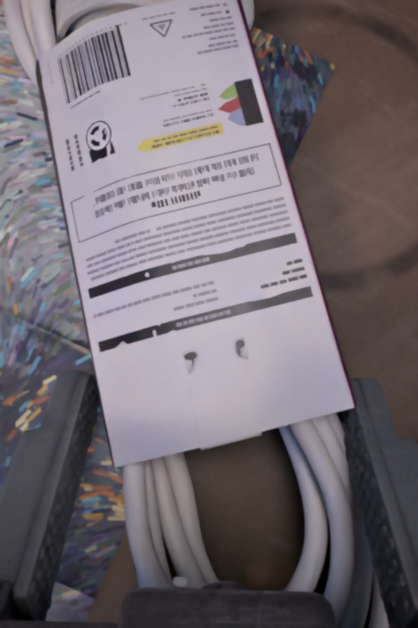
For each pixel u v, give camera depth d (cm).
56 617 17.7
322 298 15.7
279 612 7.7
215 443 15.0
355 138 21.7
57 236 20.0
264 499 18.9
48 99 17.7
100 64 16.7
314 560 16.1
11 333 19.2
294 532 18.8
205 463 19.0
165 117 16.5
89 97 16.8
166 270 15.8
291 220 16.0
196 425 15.1
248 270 15.8
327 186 21.2
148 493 16.5
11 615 11.2
